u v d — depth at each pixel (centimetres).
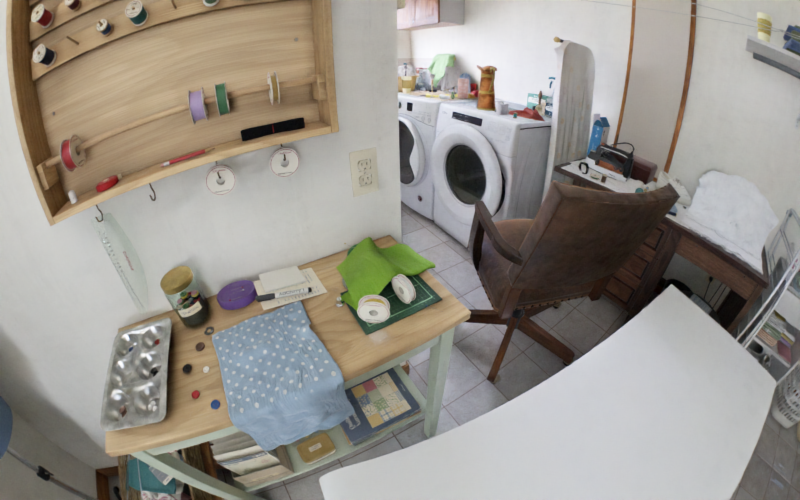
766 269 66.3
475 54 243.5
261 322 54.5
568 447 27.5
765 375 24.6
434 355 67.7
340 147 63.8
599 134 149.4
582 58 140.3
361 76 58.1
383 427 83.8
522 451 28.2
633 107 142.4
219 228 55.9
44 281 30.6
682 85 108.8
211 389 40.5
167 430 31.4
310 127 52.2
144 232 45.5
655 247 112.2
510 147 148.2
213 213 53.7
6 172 17.9
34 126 19.4
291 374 44.7
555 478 24.4
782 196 71.9
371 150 67.9
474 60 247.5
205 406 37.4
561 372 37.4
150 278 49.7
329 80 47.5
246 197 56.7
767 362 74.5
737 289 75.5
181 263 53.3
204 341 49.2
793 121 54.6
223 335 50.5
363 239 71.9
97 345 44.1
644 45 118.6
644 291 120.9
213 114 44.7
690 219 100.0
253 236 61.4
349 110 60.7
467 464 27.5
